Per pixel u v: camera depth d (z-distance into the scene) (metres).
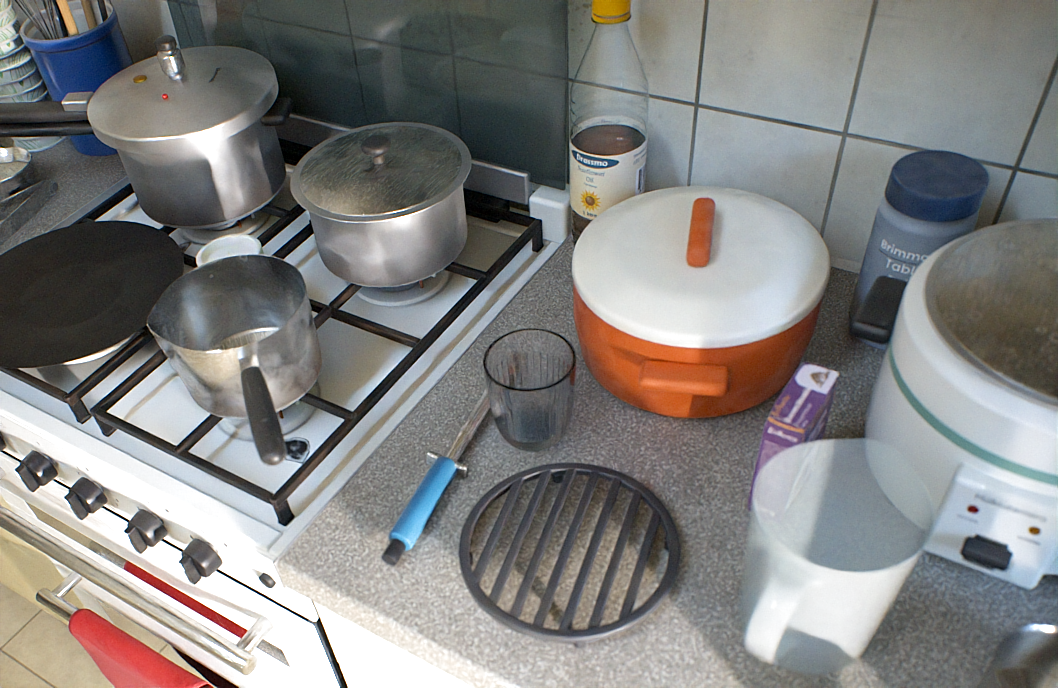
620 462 0.828
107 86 1.088
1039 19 0.730
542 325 0.960
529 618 0.733
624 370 0.825
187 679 1.183
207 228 1.185
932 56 0.791
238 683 1.237
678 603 0.728
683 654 0.699
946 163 0.786
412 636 0.737
